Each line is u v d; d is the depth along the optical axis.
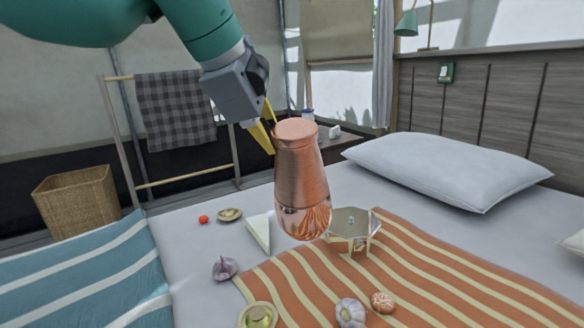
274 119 0.483
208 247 0.736
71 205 1.624
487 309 0.500
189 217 0.892
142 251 0.704
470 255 0.632
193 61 2.193
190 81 1.981
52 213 1.589
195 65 2.207
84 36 0.270
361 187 1.005
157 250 0.687
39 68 1.763
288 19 2.422
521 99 0.948
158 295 0.567
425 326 0.477
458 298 0.526
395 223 0.773
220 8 0.310
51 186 1.802
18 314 0.564
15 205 1.867
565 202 0.815
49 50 1.768
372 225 0.667
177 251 0.729
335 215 0.722
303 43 2.103
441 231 0.728
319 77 2.175
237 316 0.526
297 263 0.649
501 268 0.589
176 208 2.116
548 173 0.859
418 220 0.783
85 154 1.990
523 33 0.989
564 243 0.562
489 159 0.856
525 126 0.955
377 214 0.824
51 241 1.808
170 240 0.779
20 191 1.863
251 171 2.718
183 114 2.001
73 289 0.619
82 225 1.682
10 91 1.717
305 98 2.454
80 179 1.887
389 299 0.511
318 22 1.871
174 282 0.623
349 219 0.687
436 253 0.647
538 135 0.927
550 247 0.642
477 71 1.053
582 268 0.576
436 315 0.496
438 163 0.857
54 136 1.877
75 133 1.927
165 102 1.937
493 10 1.050
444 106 1.201
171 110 1.977
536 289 0.532
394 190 0.964
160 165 2.268
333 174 1.139
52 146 1.886
